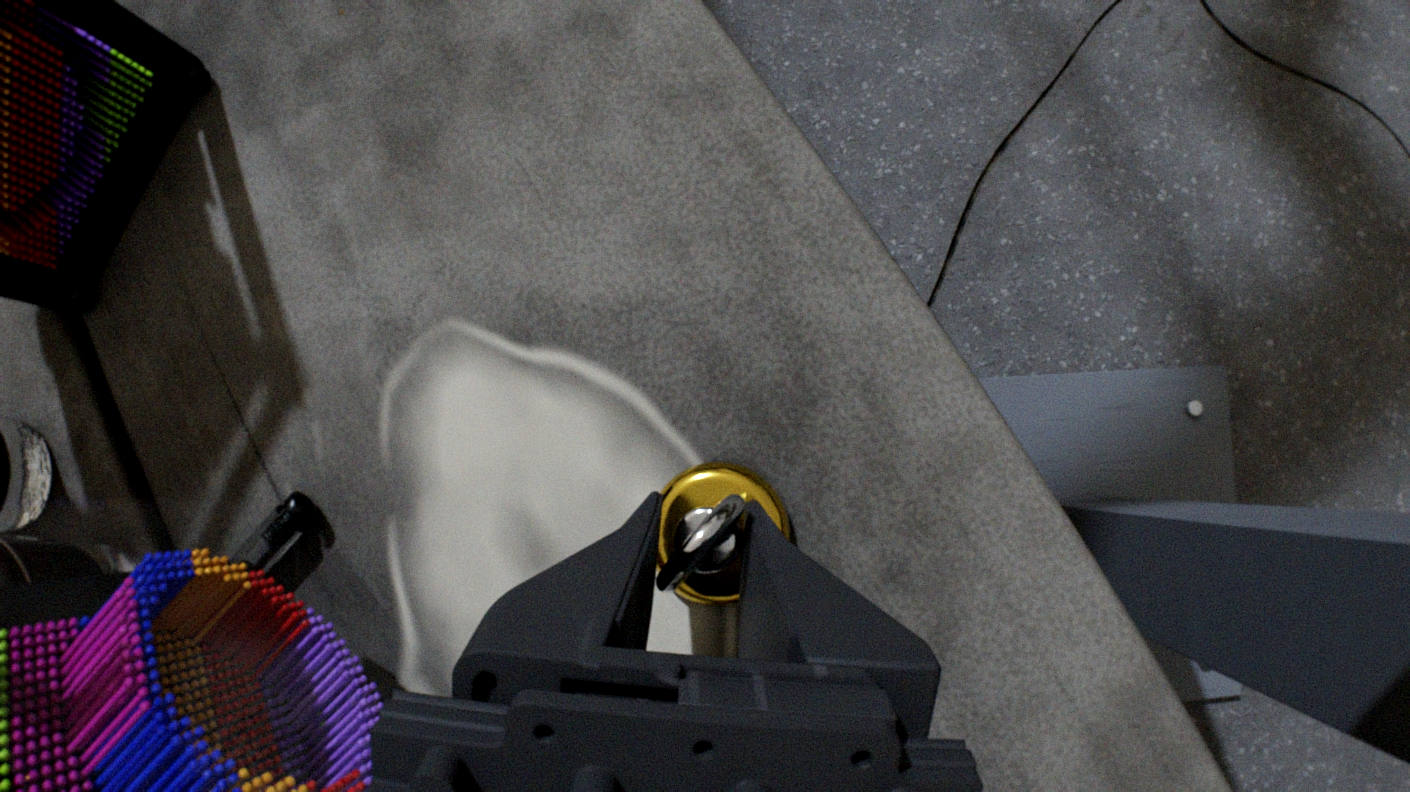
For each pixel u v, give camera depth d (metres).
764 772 0.101
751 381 0.215
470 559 0.220
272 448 0.235
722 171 0.222
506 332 0.227
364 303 0.235
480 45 0.238
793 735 0.100
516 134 0.233
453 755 0.101
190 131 0.253
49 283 0.234
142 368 0.246
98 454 0.245
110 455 0.246
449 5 0.242
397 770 0.102
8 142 0.205
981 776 0.195
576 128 0.230
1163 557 0.580
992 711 0.197
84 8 0.200
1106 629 0.195
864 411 0.210
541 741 0.101
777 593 0.141
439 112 0.238
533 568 0.219
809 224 0.217
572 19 0.234
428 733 0.102
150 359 0.245
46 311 0.256
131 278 0.250
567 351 0.224
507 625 0.119
